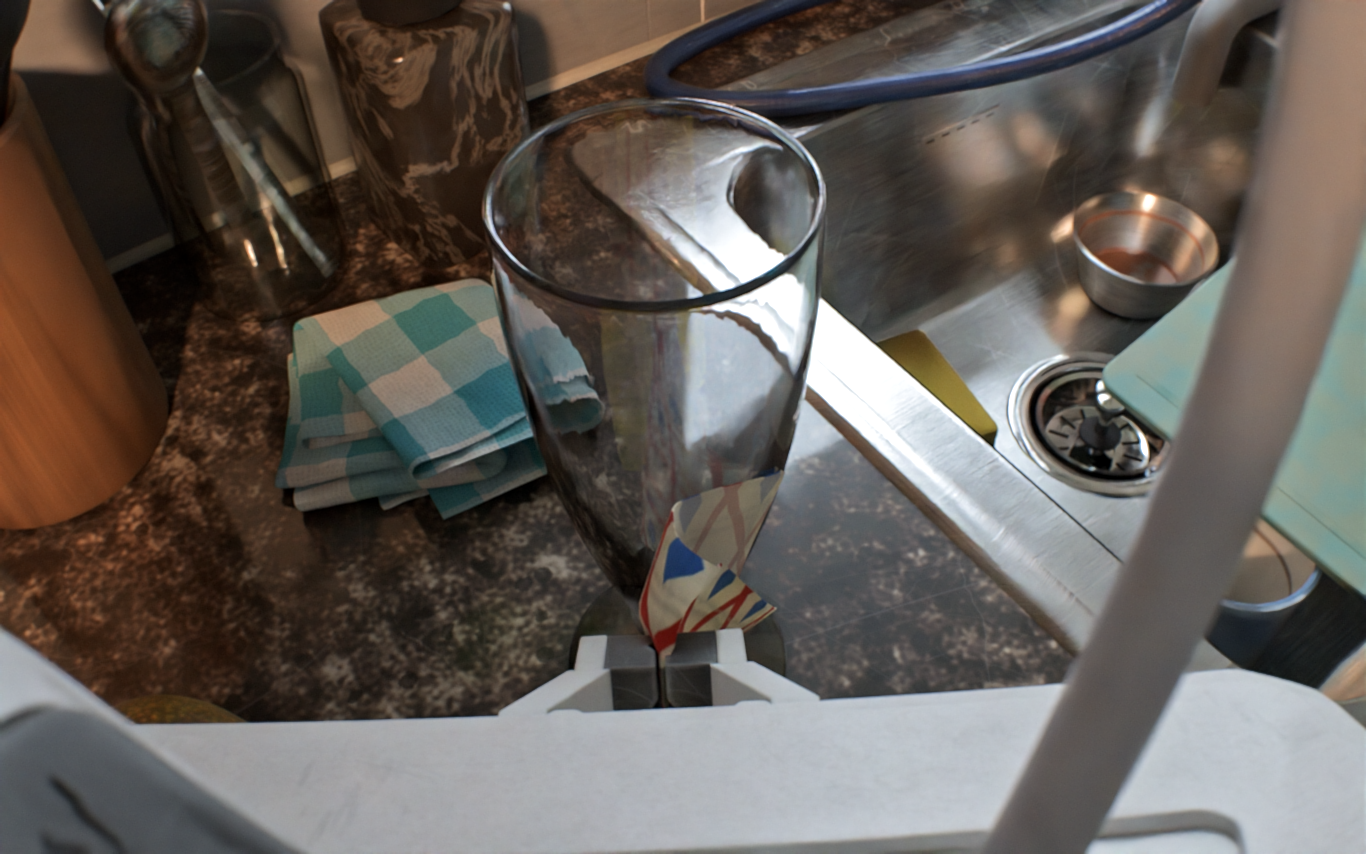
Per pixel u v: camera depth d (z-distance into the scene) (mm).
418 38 452
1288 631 578
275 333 509
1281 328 54
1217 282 575
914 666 397
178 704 316
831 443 463
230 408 480
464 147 493
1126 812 141
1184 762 151
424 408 447
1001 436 669
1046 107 700
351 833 145
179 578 424
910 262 710
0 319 371
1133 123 752
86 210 515
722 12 670
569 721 172
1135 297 707
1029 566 418
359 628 409
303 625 410
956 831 140
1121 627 62
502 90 489
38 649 403
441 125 477
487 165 508
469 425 441
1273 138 51
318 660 401
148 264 542
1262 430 56
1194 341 560
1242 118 702
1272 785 143
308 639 407
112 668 398
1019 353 712
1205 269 712
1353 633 575
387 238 550
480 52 469
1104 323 729
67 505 435
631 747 163
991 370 703
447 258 525
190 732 171
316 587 421
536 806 150
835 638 405
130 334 442
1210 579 59
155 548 433
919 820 143
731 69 640
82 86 477
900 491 447
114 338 426
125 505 446
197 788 64
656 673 210
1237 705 163
